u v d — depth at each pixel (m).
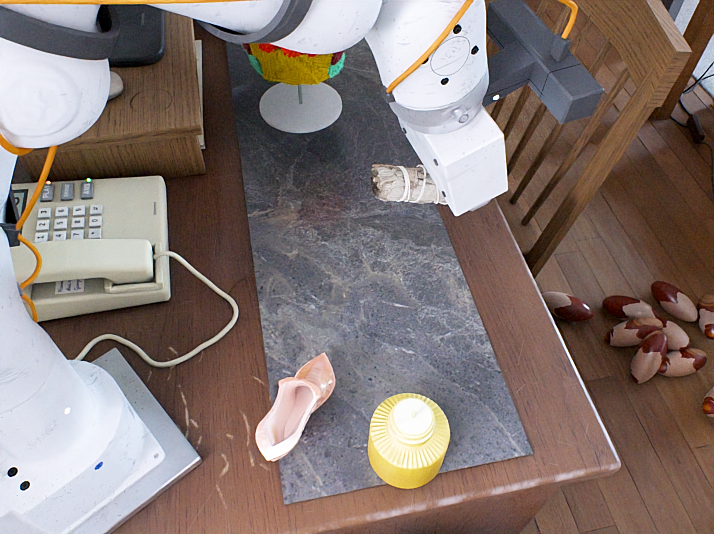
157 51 0.857
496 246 0.791
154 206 0.781
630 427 1.427
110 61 0.845
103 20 0.316
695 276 1.710
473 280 0.756
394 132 0.921
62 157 0.788
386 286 0.742
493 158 0.464
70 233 0.736
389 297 0.732
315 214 0.813
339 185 0.848
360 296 0.732
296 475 0.598
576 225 1.820
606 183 1.935
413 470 0.551
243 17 0.309
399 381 0.663
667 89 0.839
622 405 1.461
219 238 0.789
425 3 0.359
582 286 1.680
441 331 0.704
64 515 0.533
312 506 0.583
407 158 0.886
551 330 0.713
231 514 0.577
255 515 0.577
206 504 0.582
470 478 0.603
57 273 0.656
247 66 1.018
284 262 0.762
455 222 0.815
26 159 0.779
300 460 0.607
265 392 0.656
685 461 1.379
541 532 1.277
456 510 0.694
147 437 0.603
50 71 0.277
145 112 0.795
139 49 0.858
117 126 0.776
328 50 0.345
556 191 1.908
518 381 0.671
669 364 1.474
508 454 0.615
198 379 0.663
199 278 0.735
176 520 0.573
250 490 0.591
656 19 0.836
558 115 0.453
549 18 2.541
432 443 0.557
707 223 1.837
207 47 1.056
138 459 0.589
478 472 0.607
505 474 0.607
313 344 0.690
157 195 0.794
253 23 0.314
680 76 1.994
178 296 0.731
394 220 0.810
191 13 0.303
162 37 0.880
